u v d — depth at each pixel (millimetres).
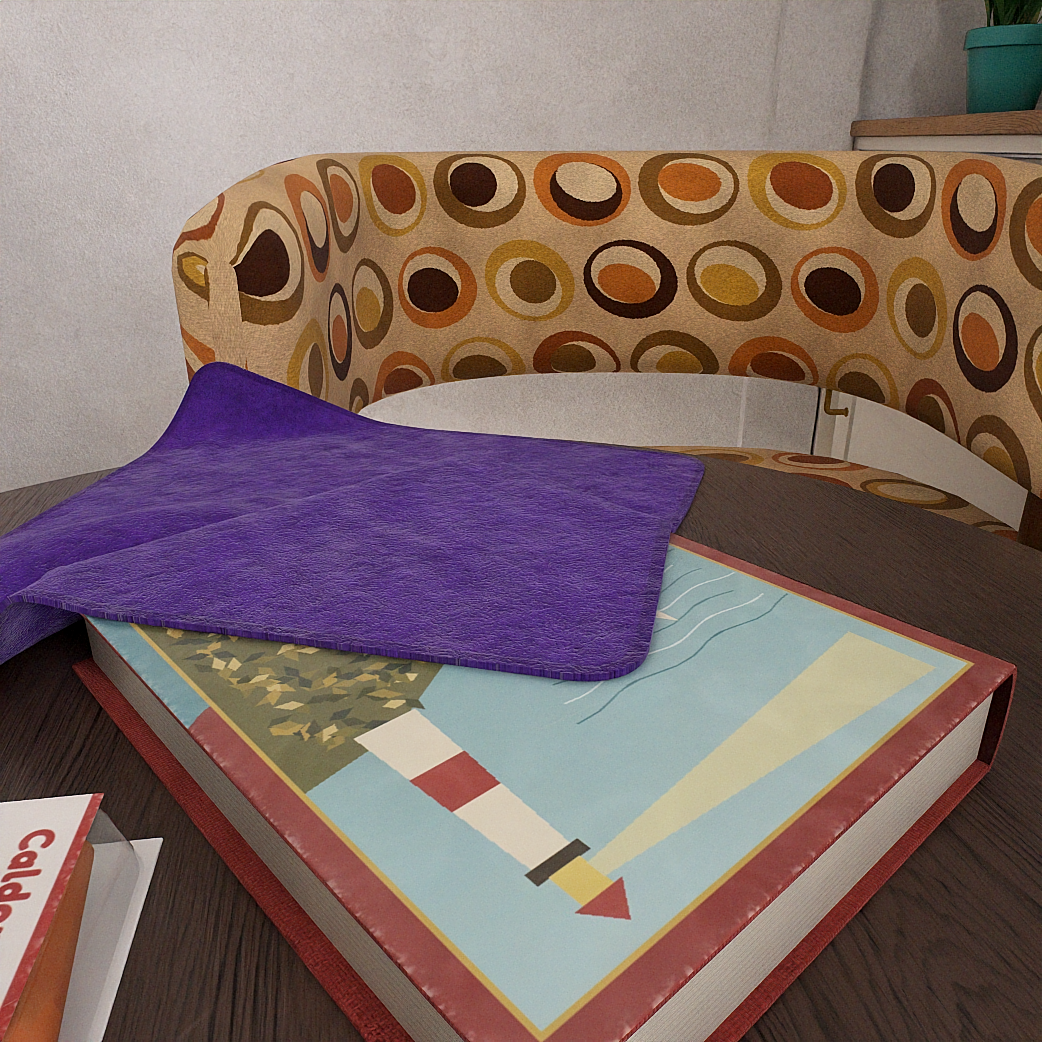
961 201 743
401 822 203
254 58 1323
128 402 1533
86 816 222
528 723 237
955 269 753
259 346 567
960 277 745
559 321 995
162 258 1437
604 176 939
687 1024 183
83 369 1510
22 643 327
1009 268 674
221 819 256
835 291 912
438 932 175
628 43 1315
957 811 263
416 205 882
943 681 255
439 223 908
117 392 1526
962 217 740
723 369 1017
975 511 811
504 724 237
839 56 1295
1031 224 648
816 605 297
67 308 1469
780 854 194
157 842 250
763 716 240
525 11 1298
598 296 986
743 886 185
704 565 325
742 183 929
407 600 296
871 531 451
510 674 259
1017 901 232
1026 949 218
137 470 529
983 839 252
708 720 238
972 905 230
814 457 947
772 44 1315
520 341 996
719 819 204
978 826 257
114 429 1552
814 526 457
